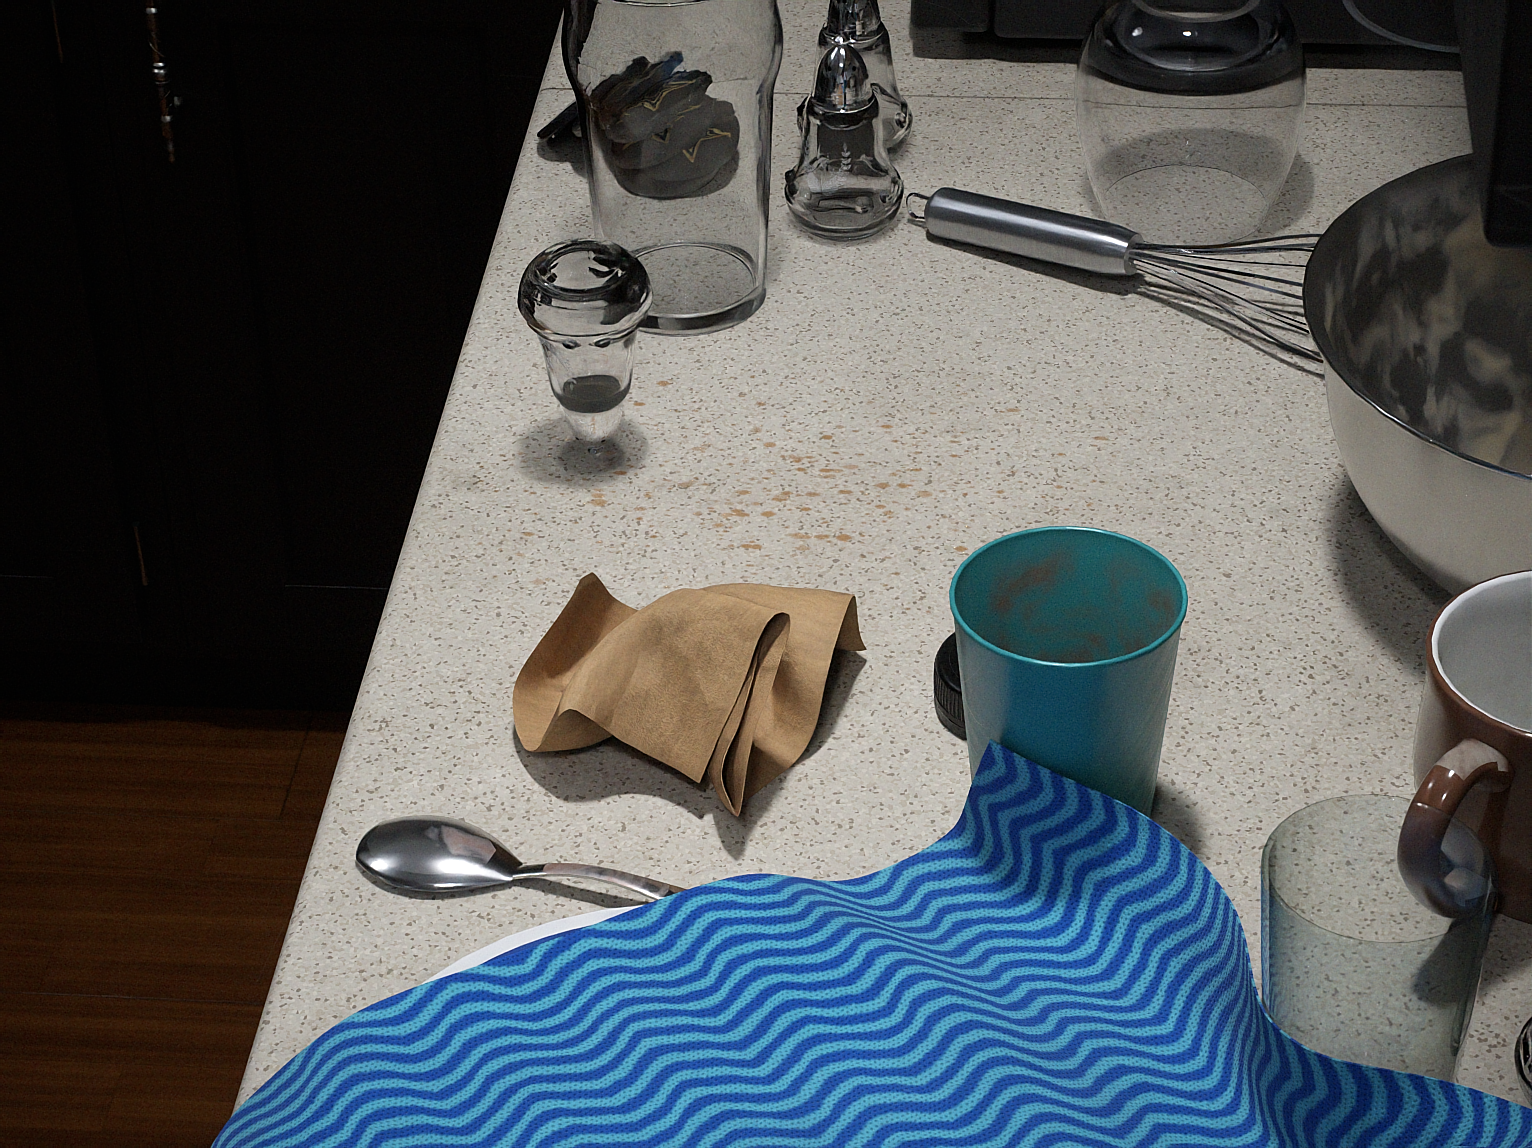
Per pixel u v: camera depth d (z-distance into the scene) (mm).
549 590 1291
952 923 1137
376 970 1130
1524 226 532
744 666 1168
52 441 2488
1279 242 1472
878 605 1278
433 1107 1053
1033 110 1568
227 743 2701
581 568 1301
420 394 2438
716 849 1172
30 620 2582
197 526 2544
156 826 2625
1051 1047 1075
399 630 1274
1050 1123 1041
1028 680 1099
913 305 1441
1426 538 1198
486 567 1303
